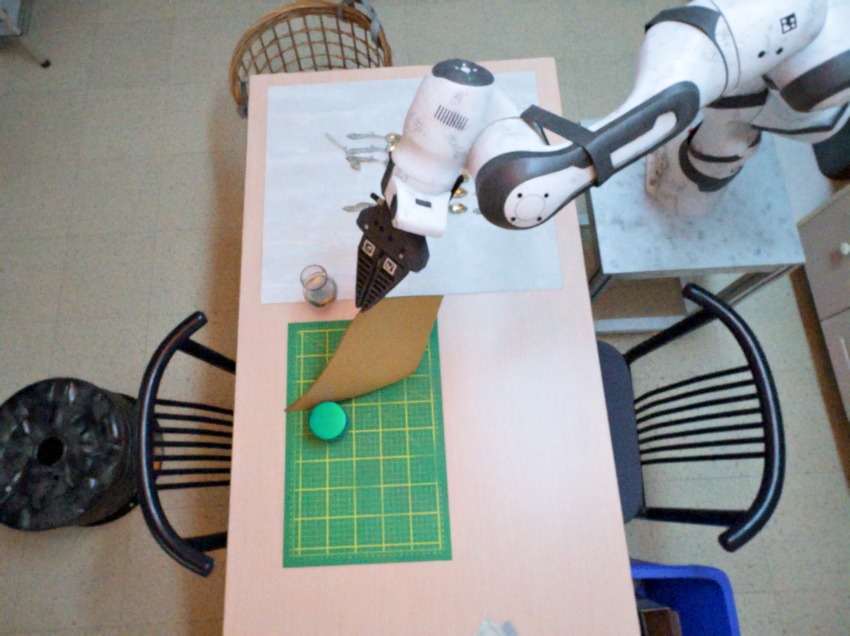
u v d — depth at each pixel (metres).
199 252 2.052
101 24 2.372
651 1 2.320
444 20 2.325
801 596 1.667
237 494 1.100
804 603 1.661
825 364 1.863
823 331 1.750
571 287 1.204
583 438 1.111
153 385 1.105
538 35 2.289
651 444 1.805
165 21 2.367
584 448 1.105
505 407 1.133
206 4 2.387
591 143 0.637
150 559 1.750
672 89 0.632
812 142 1.024
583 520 1.067
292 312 1.206
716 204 1.338
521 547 1.056
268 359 1.178
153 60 2.310
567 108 2.183
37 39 2.359
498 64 1.378
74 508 1.563
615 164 0.663
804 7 0.628
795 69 0.715
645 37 0.685
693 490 1.761
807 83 0.708
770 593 1.671
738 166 1.169
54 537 1.778
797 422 1.812
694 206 1.304
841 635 1.635
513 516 1.072
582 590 1.032
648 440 1.373
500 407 1.134
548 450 1.106
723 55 0.644
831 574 1.681
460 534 1.066
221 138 2.191
